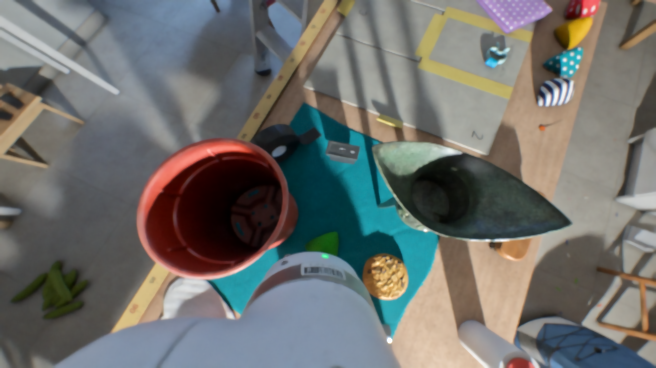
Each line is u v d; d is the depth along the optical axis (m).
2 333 1.138
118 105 1.441
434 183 0.307
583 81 0.459
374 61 0.475
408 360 0.348
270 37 1.189
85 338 1.126
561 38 0.476
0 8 1.221
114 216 1.270
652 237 1.145
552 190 0.407
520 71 0.468
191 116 1.413
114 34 1.578
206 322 0.081
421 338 0.355
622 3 1.564
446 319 0.361
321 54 0.487
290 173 0.423
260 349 0.069
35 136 1.399
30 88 1.430
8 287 1.190
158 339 0.069
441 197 0.303
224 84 1.464
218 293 0.375
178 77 1.484
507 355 0.262
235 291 0.375
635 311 1.111
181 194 0.294
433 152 0.227
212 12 1.609
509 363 0.257
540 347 0.916
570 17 0.491
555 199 1.249
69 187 1.316
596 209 1.232
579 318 1.108
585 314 1.112
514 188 0.209
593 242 1.192
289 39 1.541
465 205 0.253
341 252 0.387
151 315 0.370
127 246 1.229
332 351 0.071
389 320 0.361
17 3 1.262
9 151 1.278
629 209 1.229
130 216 1.269
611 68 1.442
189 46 1.542
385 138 0.437
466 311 0.363
